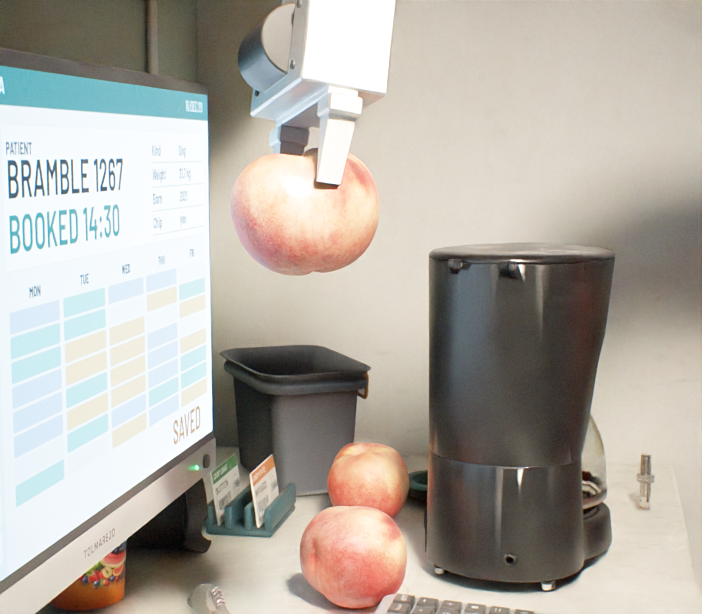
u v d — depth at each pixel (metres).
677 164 1.518
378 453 1.278
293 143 0.859
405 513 1.341
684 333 1.539
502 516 1.081
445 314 1.092
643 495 1.346
